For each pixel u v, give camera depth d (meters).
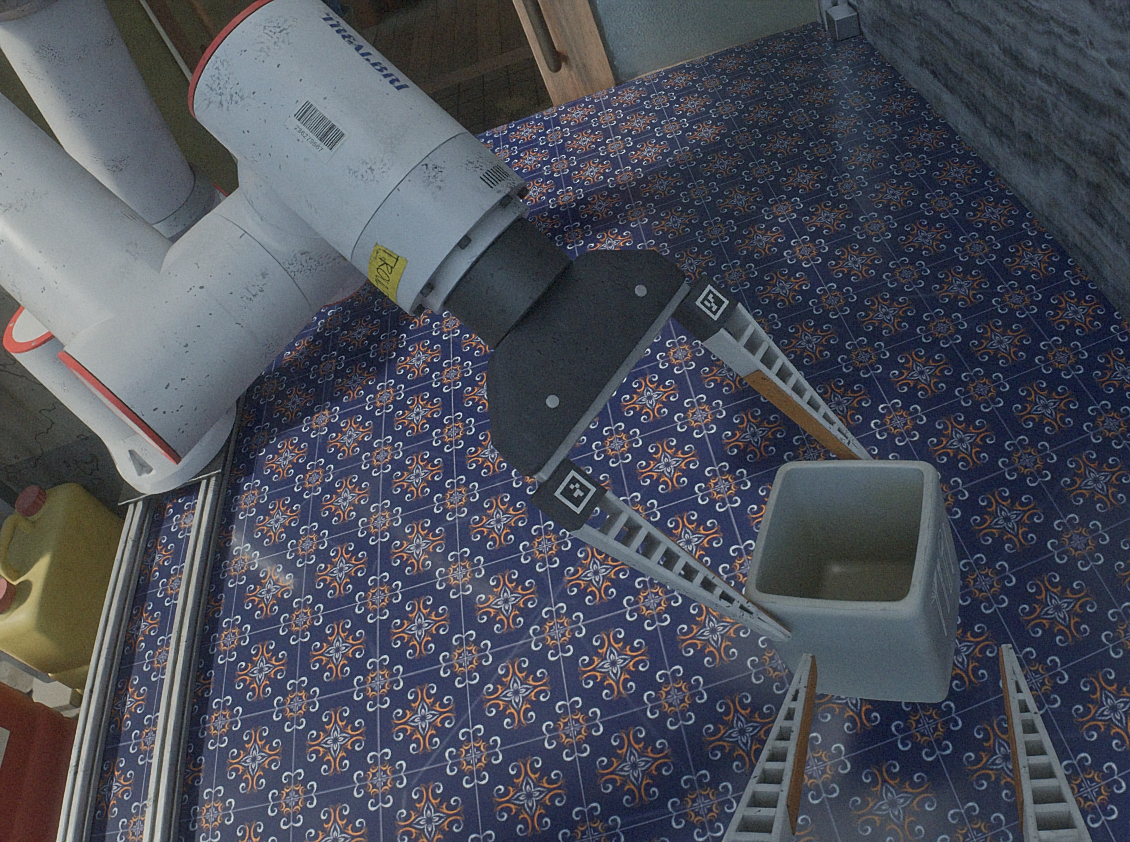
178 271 0.348
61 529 1.305
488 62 3.074
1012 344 0.691
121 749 0.563
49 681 1.377
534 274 0.336
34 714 1.194
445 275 0.325
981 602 0.535
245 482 0.764
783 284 0.807
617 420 0.727
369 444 0.768
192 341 0.340
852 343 0.733
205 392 0.346
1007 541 0.563
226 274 0.356
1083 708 0.465
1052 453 0.606
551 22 1.213
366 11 3.666
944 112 0.941
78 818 0.503
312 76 0.309
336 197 0.312
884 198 0.869
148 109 0.629
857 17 1.121
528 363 0.334
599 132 1.095
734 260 0.849
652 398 0.737
